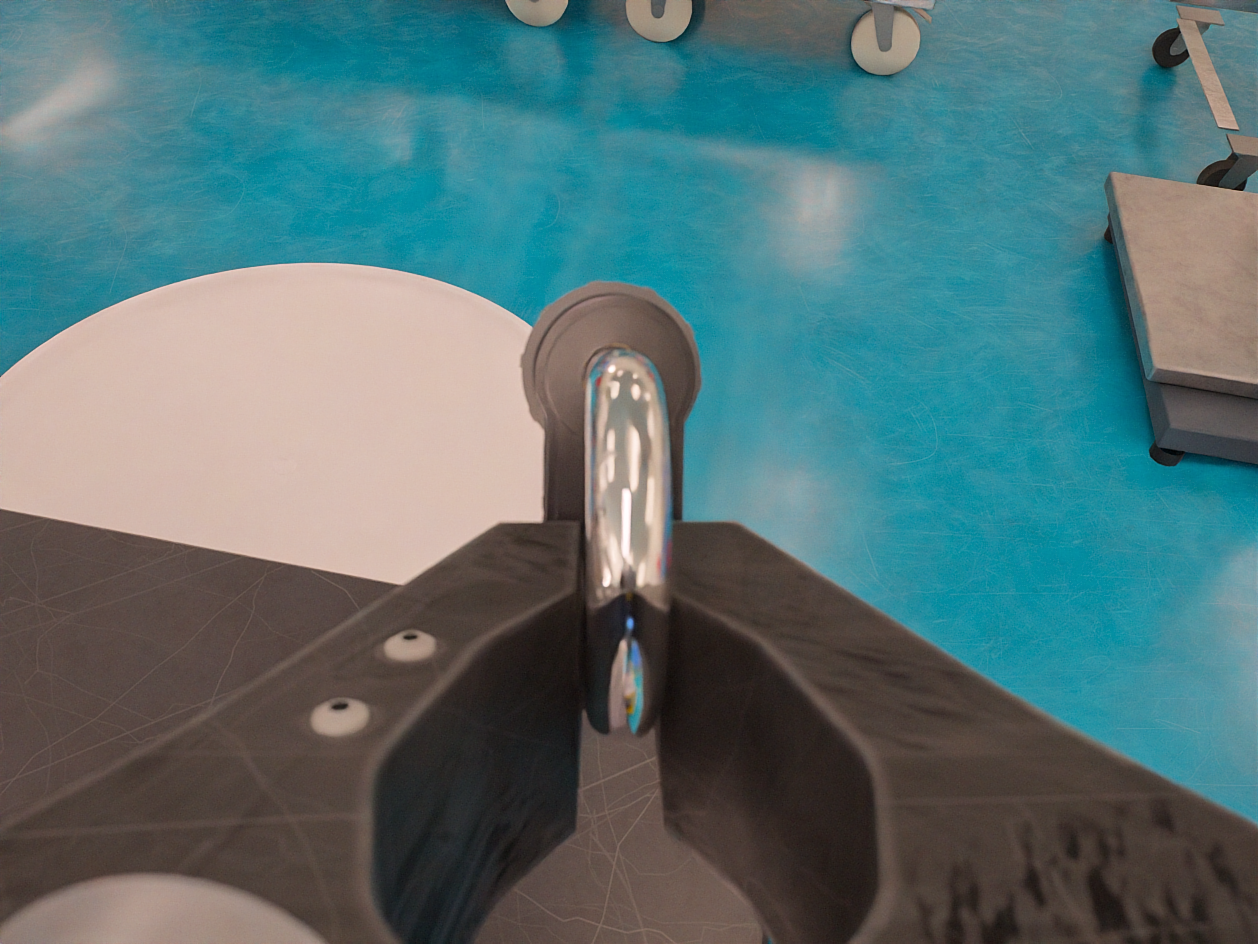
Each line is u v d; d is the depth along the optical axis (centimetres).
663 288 161.5
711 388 146.7
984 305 163.9
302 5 218.3
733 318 157.6
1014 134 201.2
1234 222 167.4
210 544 47.3
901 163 191.2
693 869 23.7
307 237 164.3
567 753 10.3
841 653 8.6
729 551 10.9
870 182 186.1
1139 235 163.1
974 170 191.2
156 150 178.0
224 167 175.9
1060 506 135.8
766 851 9.1
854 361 152.7
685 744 10.1
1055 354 156.8
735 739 9.4
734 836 9.6
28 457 50.0
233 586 28.1
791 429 142.2
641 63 210.9
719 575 10.3
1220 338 146.7
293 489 49.8
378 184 175.5
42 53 197.6
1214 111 188.3
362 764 7.0
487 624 9.2
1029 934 5.5
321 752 7.2
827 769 7.8
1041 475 139.4
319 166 178.0
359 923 5.6
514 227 169.8
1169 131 206.0
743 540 11.2
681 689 10.0
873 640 8.9
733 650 9.2
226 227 164.6
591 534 8.8
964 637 120.8
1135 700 116.6
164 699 25.7
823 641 8.9
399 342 57.4
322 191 173.1
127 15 210.1
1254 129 208.9
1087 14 241.3
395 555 47.5
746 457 138.1
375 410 53.7
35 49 198.5
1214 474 141.7
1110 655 120.5
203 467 50.3
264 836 6.3
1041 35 232.1
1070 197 187.1
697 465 136.5
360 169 178.2
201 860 6.1
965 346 156.7
